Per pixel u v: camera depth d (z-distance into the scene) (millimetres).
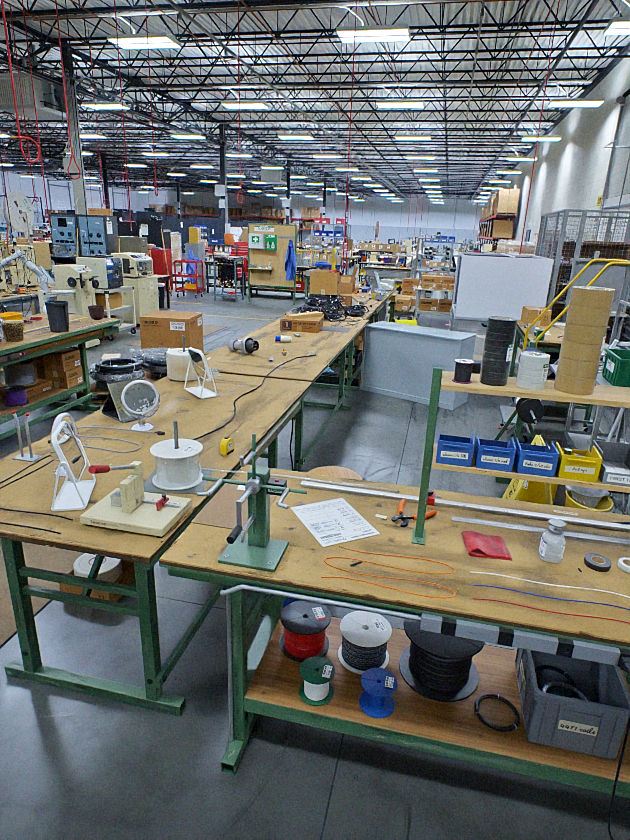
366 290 8814
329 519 1917
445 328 11148
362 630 2073
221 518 1894
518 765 1744
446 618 1489
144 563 1675
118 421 2777
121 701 2185
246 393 3306
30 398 4870
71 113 13936
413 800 1859
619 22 8095
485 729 1835
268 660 2090
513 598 1542
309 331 5275
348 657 2070
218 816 1784
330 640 2204
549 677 2041
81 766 1929
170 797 1837
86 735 2045
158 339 7071
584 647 1407
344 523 1895
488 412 5966
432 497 2047
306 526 1866
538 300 7000
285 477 2230
